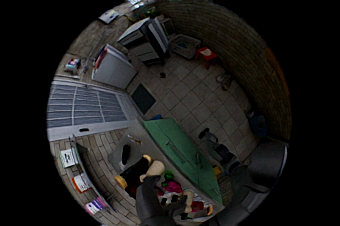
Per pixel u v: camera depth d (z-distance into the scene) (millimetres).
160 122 603
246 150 766
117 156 432
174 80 1123
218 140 960
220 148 380
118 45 1003
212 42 555
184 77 1070
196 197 258
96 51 639
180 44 909
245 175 127
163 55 1003
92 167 245
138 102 1362
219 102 931
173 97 1146
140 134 335
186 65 1039
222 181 821
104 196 158
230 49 426
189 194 239
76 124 278
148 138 321
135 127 342
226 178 808
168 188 284
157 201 69
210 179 512
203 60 937
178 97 1122
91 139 368
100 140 448
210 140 612
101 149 409
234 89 821
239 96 800
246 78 546
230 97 861
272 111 280
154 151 316
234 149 862
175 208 66
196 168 489
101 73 720
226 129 913
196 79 1013
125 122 900
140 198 67
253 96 599
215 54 672
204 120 1021
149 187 101
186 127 1110
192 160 547
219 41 448
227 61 654
